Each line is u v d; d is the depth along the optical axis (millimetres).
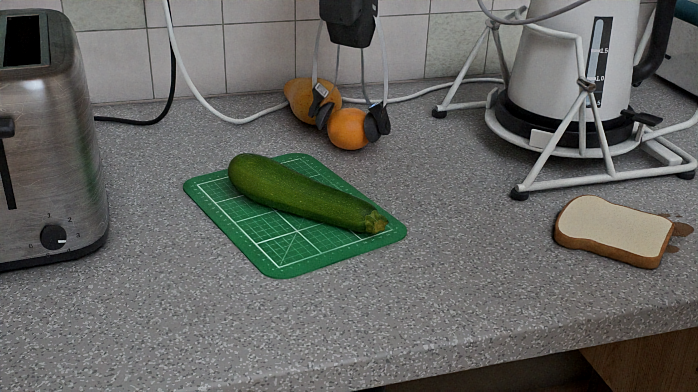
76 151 694
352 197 794
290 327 664
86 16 1027
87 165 712
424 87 1197
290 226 809
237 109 1093
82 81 706
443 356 659
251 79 1140
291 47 1133
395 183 908
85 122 703
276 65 1140
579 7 873
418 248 784
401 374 655
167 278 723
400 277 737
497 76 1253
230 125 1043
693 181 939
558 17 889
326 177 911
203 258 754
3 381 595
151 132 1014
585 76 900
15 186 679
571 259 775
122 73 1079
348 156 969
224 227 803
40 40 742
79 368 610
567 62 900
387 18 1155
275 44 1124
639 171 921
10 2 992
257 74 1139
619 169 962
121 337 645
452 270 750
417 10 1163
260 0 1085
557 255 780
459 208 860
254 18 1096
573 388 1690
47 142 673
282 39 1123
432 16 1175
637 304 711
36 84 655
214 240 784
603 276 750
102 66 1066
